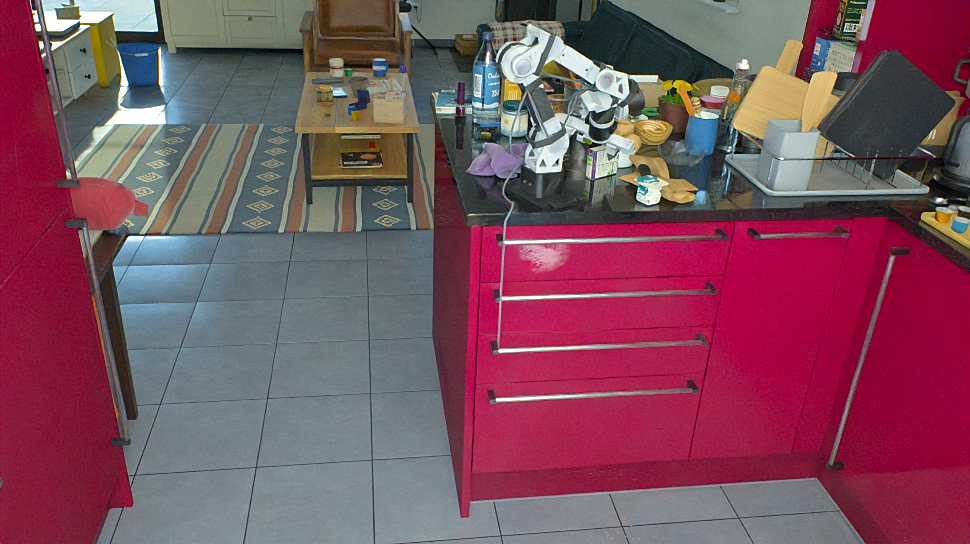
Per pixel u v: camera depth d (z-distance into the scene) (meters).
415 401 2.651
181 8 6.745
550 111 1.758
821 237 1.938
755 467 2.331
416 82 6.382
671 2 4.763
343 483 2.294
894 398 1.934
